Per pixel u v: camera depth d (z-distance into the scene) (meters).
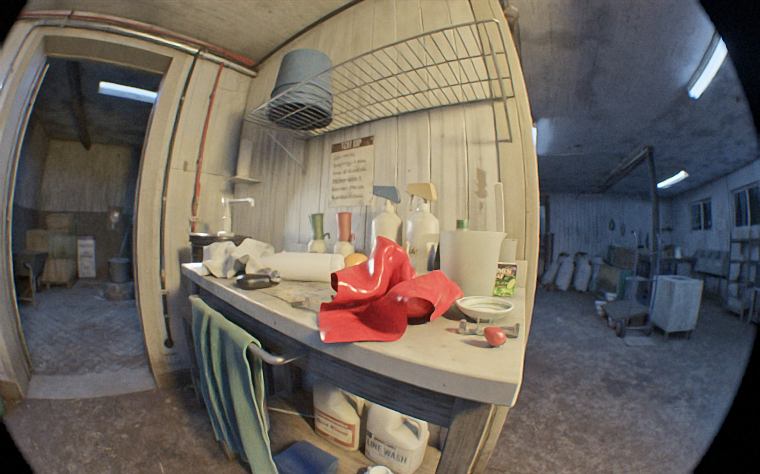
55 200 2.001
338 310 0.357
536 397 1.147
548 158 3.083
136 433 0.590
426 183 0.651
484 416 0.208
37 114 0.939
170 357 1.131
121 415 0.641
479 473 0.572
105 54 0.693
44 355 0.557
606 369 1.160
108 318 1.634
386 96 0.868
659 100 0.845
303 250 1.059
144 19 0.737
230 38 1.203
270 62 1.406
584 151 2.486
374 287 0.355
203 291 0.676
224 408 0.436
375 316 0.343
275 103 0.786
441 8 0.720
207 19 0.965
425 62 0.775
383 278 0.368
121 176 3.204
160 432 0.685
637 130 1.457
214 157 1.402
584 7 0.584
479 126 0.674
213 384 0.469
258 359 0.394
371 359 0.262
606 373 1.111
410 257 0.653
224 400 0.435
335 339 0.267
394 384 0.292
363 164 0.917
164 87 1.033
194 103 1.229
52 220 1.648
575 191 4.770
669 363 0.735
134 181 3.451
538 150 2.871
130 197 3.409
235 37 1.204
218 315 0.467
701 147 0.814
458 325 0.330
